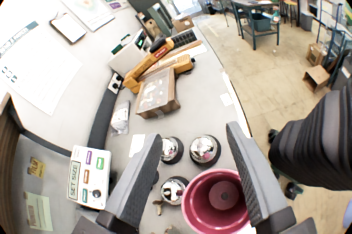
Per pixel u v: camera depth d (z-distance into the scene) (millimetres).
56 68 395
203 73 495
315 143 170
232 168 275
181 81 537
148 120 517
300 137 305
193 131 388
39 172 225
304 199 397
